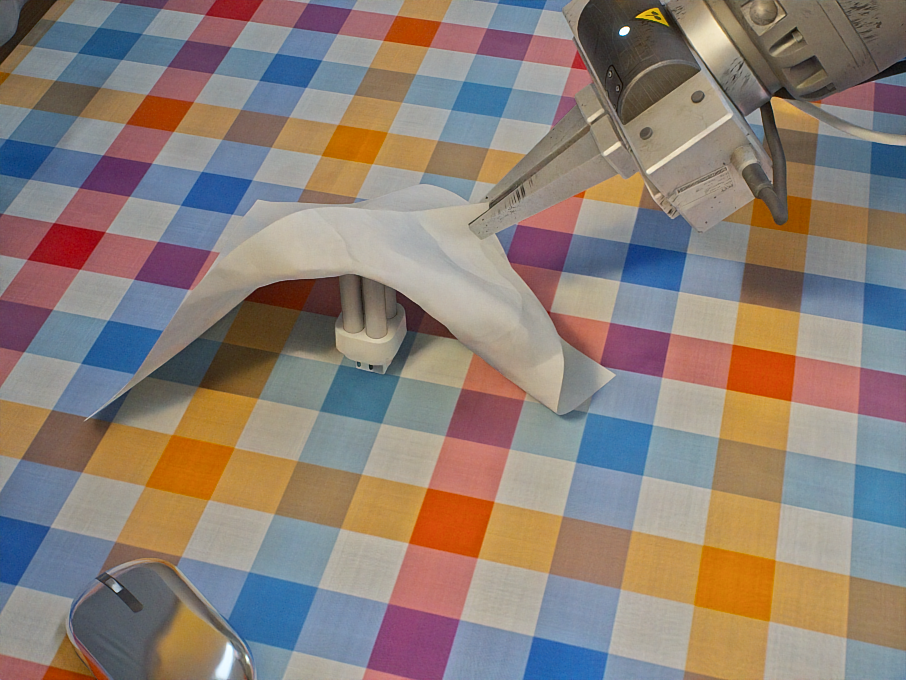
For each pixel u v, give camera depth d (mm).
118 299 750
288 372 709
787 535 632
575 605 604
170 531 635
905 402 692
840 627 595
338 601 606
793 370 709
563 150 635
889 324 733
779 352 718
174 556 625
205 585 613
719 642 590
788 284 757
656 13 591
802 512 641
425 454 668
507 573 617
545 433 678
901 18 549
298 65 918
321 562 622
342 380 705
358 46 935
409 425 682
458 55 926
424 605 605
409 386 702
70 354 720
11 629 597
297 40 941
